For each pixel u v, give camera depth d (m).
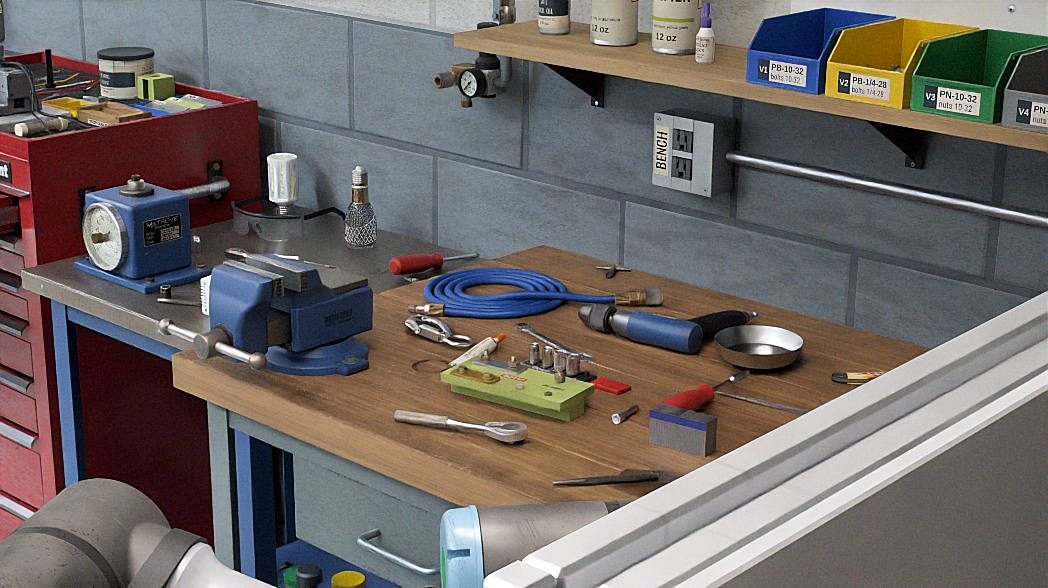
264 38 3.097
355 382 2.145
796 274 2.417
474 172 2.809
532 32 2.493
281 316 2.145
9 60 3.468
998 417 0.417
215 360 2.215
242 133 3.085
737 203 2.461
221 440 2.254
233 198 3.102
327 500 2.145
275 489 3.378
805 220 2.386
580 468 1.902
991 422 0.415
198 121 3.009
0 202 2.824
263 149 3.169
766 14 2.357
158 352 2.590
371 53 2.914
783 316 2.399
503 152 2.753
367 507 2.094
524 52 2.396
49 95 3.205
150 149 2.948
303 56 3.035
